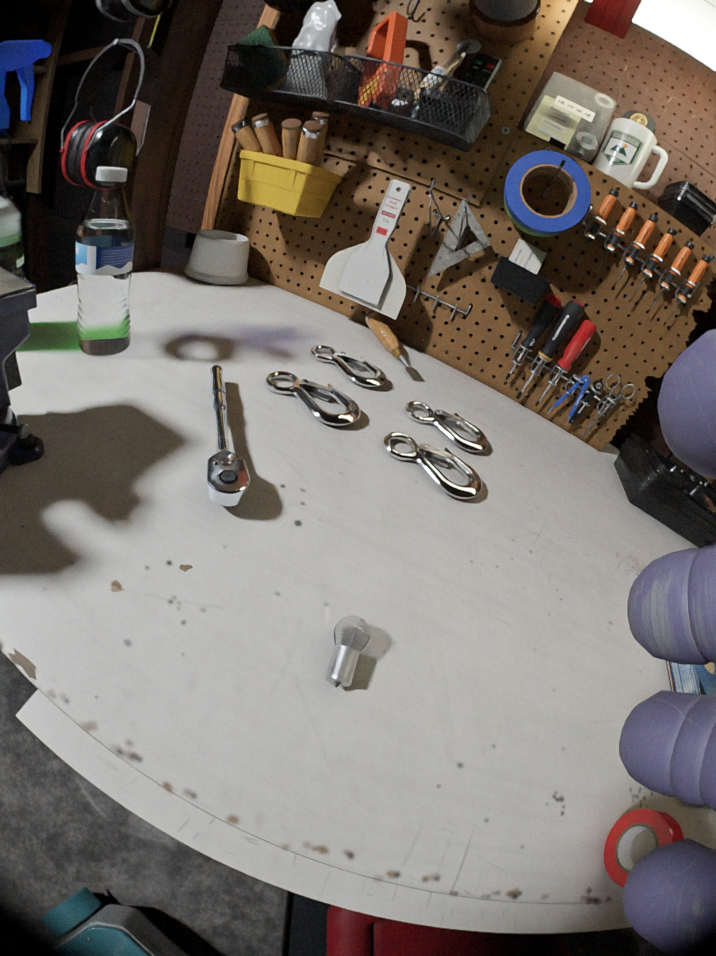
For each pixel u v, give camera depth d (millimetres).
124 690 142
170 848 474
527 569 323
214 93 561
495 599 282
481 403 585
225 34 464
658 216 399
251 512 264
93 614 163
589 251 474
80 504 208
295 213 497
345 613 230
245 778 133
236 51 344
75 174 332
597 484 529
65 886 292
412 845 127
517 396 636
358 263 539
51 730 109
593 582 341
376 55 365
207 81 544
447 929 277
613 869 113
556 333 539
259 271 679
